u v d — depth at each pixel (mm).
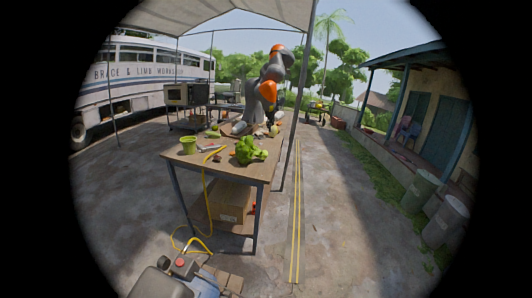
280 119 1817
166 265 386
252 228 929
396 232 1255
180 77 4515
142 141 2387
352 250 1087
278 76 893
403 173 2300
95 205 843
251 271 872
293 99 10468
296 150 3004
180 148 745
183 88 2486
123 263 581
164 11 1408
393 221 1418
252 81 1171
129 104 2798
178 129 3261
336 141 4165
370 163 3008
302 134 4223
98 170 1294
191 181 1646
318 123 6371
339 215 1491
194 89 2530
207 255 912
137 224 928
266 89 832
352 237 1221
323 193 1829
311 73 17704
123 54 2890
